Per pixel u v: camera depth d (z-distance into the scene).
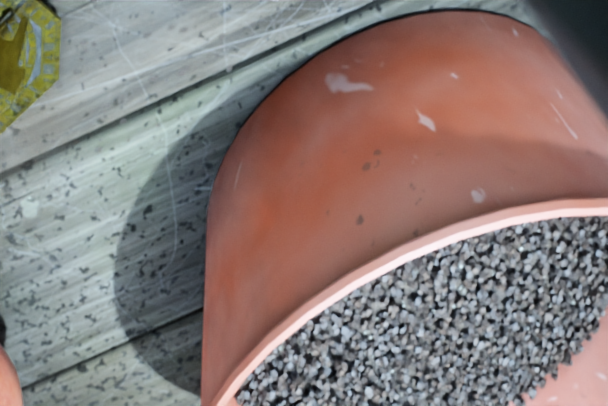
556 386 0.529
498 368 0.515
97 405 0.571
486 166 0.377
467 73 0.411
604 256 0.459
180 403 0.589
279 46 0.437
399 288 0.442
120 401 0.573
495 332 0.485
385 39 0.427
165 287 0.517
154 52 0.417
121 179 0.460
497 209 0.364
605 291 0.484
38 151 0.437
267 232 0.405
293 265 0.386
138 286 0.512
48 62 0.396
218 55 0.426
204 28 0.415
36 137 0.431
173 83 0.430
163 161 0.459
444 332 0.468
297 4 0.418
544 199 0.368
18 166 0.447
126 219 0.478
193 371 0.571
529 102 0.405
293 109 0.428
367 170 0.388
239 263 0.415
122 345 0.545
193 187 0.475
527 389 0.524
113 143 0.445
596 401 0.517
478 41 0.426
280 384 0.455
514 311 0.476
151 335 0.544
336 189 0.390
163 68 0.423
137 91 0.428
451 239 0.353
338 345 0.458
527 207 0.357
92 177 0.455
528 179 0.374
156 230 0.488
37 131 0.429
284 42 0.438
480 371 0.503
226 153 0.460
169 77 0.427
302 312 0.363
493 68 0.415
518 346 0.496
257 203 0.419
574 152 0.391
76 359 0.539
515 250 0.443
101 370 0.550
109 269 0.498
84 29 0.401
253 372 0.462
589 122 0.415
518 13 0.452
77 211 0.467
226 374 0.398
